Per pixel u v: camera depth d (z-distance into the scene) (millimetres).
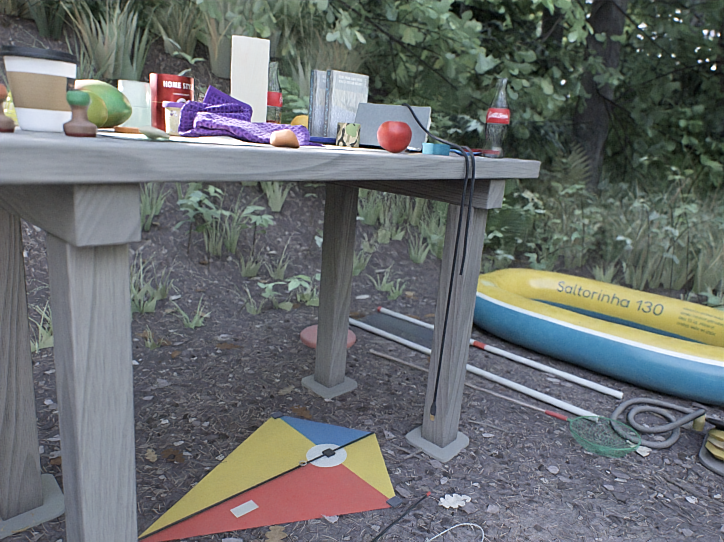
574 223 3754
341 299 1577
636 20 8227
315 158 749
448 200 1246
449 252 1264
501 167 1149
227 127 854
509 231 3538
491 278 2391
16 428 983
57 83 670
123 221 586
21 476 1009
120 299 640
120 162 552
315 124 1258
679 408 1659
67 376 637
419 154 1033
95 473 666
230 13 2865
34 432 1009
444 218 3740
